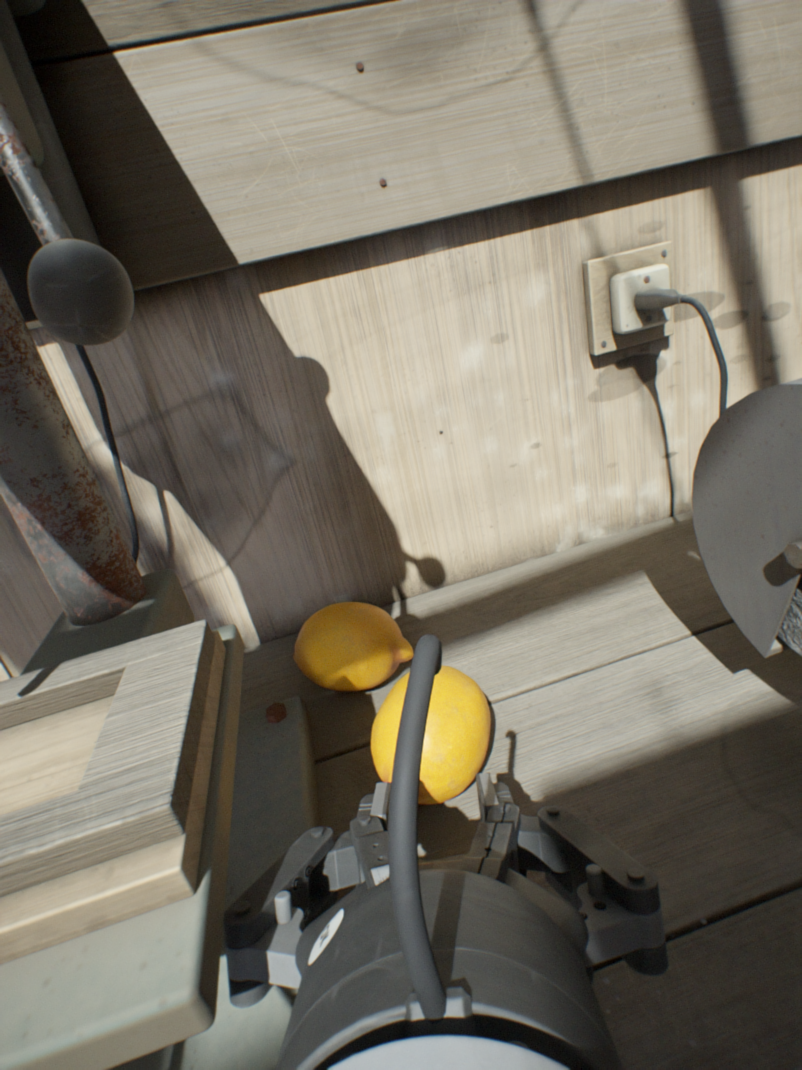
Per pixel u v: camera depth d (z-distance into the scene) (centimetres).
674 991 25.0
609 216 50.8
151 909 15.3
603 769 35.9
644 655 44.4
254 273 46.4
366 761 40.8
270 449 51.7
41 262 16.0
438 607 56.8
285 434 51.5
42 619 52.8
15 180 15.9
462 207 46.1
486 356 52.9
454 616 54.7
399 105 42.7
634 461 60.3
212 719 21.3
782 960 25.2
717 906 27.7
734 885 28.3
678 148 48.1
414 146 43.9
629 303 50.3
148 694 20.4
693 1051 23.1
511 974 10.9
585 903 17.3
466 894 13.2
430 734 33.5
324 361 50.0
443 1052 8.8
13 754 20.9
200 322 46.8
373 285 48.7
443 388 53.2
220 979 26.7
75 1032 13.1
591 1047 10.2
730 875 28.8
